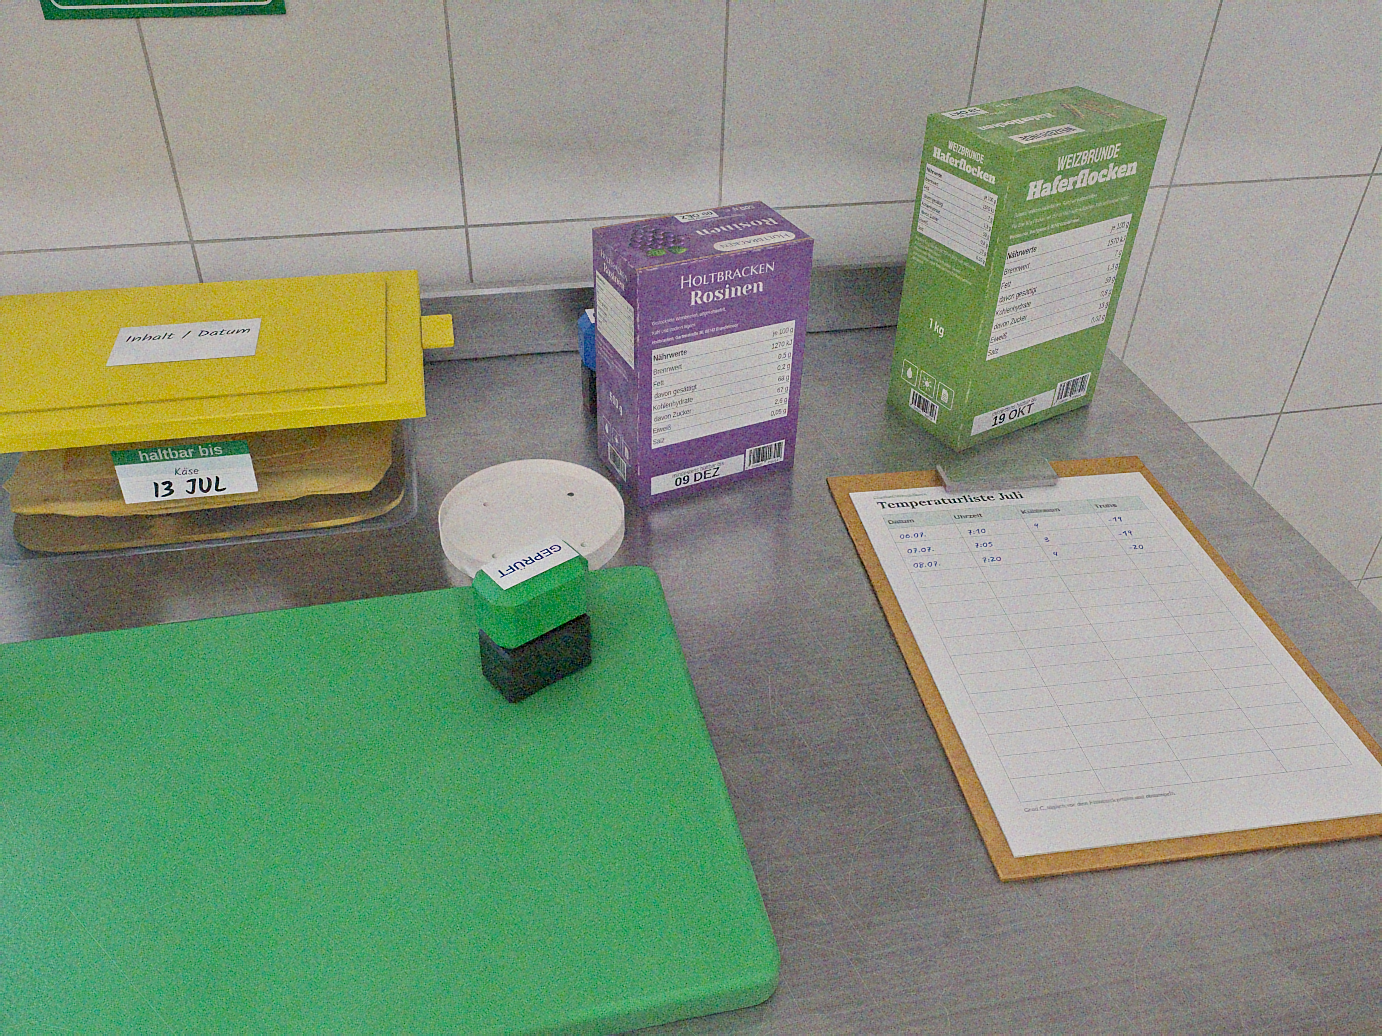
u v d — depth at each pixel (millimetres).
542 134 861
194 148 816
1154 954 511
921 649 658
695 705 600
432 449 820
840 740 608
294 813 538
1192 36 923
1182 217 1021
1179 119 964
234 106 806
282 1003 462
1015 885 538
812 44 864
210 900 500
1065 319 820
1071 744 603
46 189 812
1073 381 866
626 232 714
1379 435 1233
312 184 848
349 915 495
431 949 483
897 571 715
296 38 788
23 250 833
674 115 874
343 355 710
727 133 890
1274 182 1020
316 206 858
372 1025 456
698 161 899
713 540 744
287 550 724
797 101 887
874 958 506
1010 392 831
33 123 785
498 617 562
